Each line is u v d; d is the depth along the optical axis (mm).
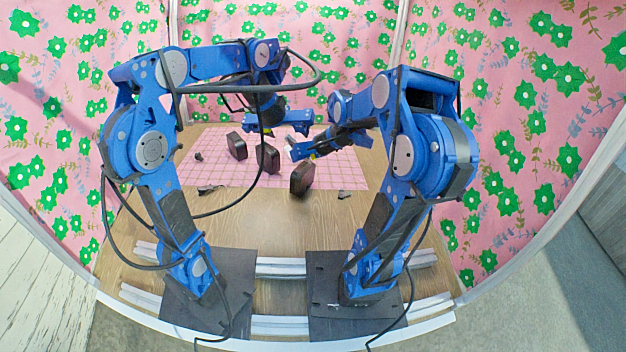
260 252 472
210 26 666
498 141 330
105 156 114
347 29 736
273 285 410
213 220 527
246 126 420
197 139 847
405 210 202
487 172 373
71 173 262
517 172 280
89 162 341
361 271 268
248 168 715
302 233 529
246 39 228
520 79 228
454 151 132
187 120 932
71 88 207
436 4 444
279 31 730
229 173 685
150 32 492
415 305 346
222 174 677
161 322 283
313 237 522
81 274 225
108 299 260
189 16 607
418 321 346
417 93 210
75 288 469
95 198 363
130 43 400
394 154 174
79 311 421
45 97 125
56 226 185
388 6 653
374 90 201
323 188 669
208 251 288
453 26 405
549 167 184
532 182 231
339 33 746
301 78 881
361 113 257
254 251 424
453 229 495
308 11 673
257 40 231
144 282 341
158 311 273
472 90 398
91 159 350
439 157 132
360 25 725
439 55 512
